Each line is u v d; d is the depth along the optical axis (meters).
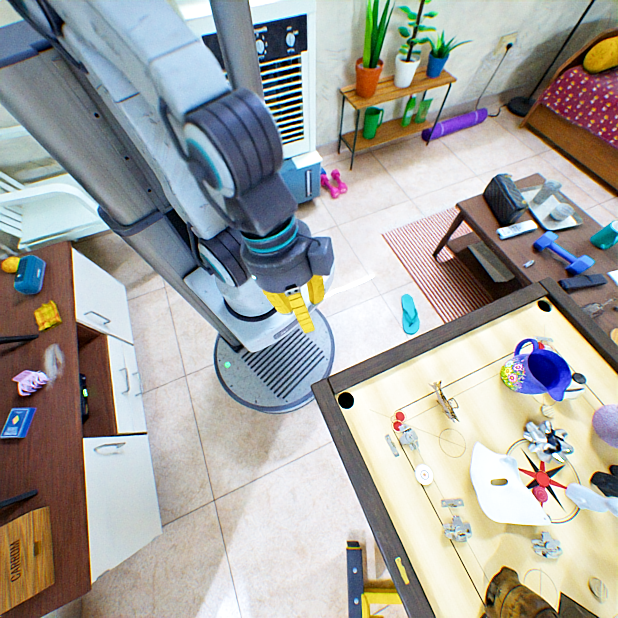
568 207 1.220
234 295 0.511
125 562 1.055
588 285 1.060
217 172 0.199
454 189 1.913
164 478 1.176
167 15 0.189
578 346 0.726
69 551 0.699
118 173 0.407
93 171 0.383
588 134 1.845
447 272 1.607
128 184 0.427
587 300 1.055
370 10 1.366
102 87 0.276
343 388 0.670
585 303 1.049
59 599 0.659
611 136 1.725
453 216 1.797
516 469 0.587
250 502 1.133
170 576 1.035
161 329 1.481
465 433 0.638
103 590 1.021
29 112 0.305
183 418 1.281
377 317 1.493
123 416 1.069
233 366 1.135
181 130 0.216
